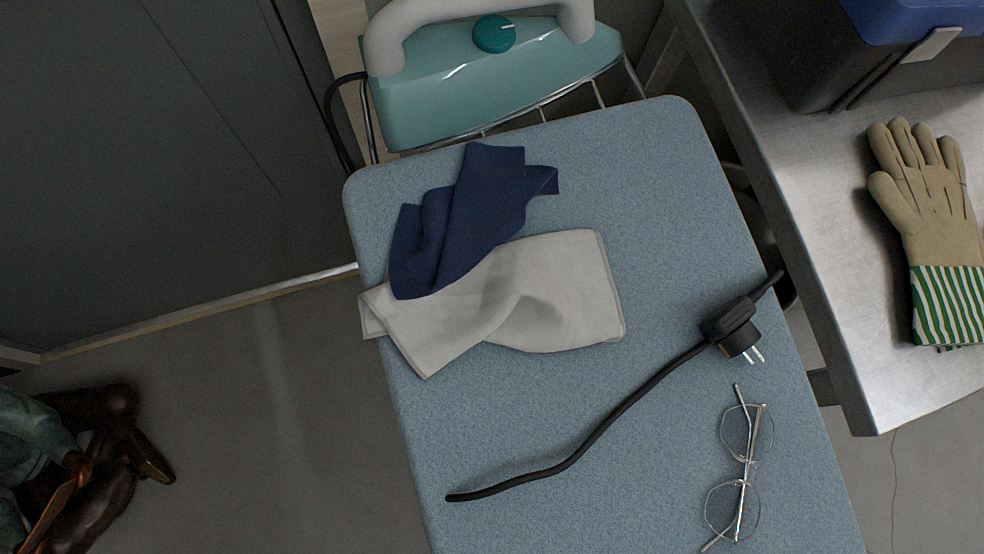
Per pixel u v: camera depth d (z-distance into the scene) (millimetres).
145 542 1238
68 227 842
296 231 1131
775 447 457
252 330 1363
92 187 766
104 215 847
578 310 467
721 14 562
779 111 534
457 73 475
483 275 468
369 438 1307
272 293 1386
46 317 1143
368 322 477
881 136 507
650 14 716
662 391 467
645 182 513
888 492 1293
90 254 949
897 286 493
